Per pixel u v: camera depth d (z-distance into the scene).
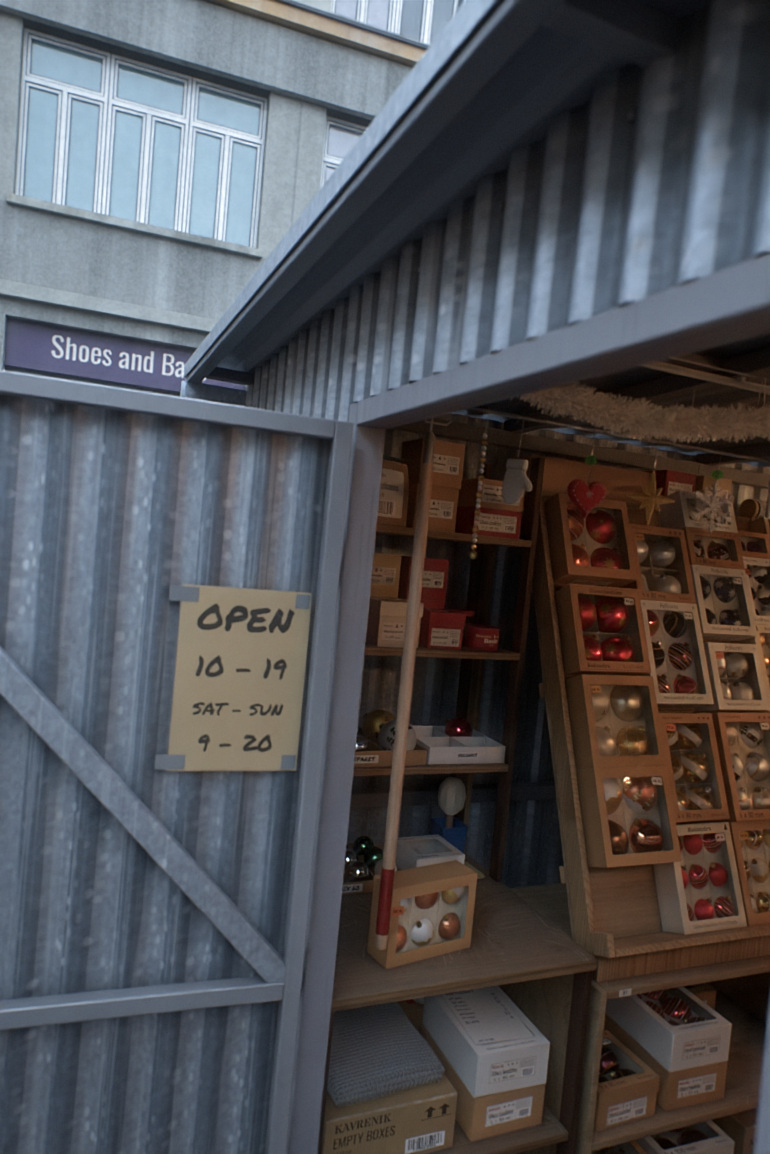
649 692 2.027
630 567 2.121
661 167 0.700
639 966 1.867
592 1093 1.790
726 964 1.966
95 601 1.212
